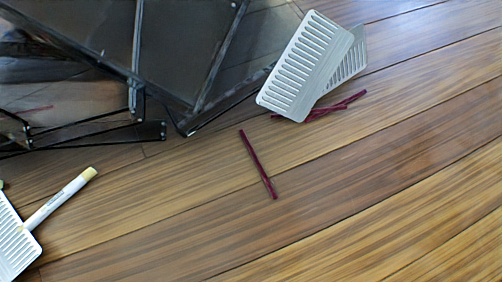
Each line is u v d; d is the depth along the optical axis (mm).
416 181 333
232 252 309
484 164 338
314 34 325
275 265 304
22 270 285
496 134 352
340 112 366
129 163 346
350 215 321
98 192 333
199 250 310
